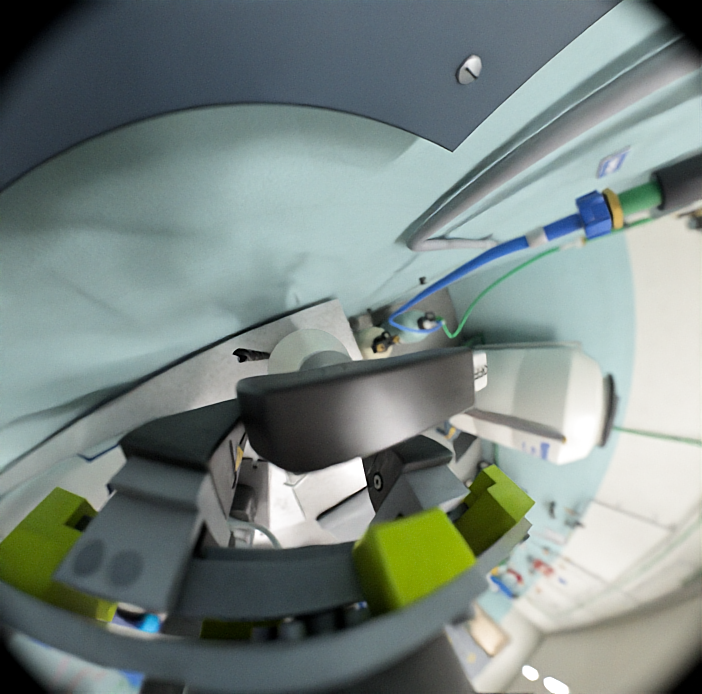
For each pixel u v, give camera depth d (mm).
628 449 506
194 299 106
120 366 108
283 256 119
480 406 1028
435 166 70
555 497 1123
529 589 1483
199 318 139
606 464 658
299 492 269
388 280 375
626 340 493
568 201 125
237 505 170
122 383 144
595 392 473
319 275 192
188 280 83
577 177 72
